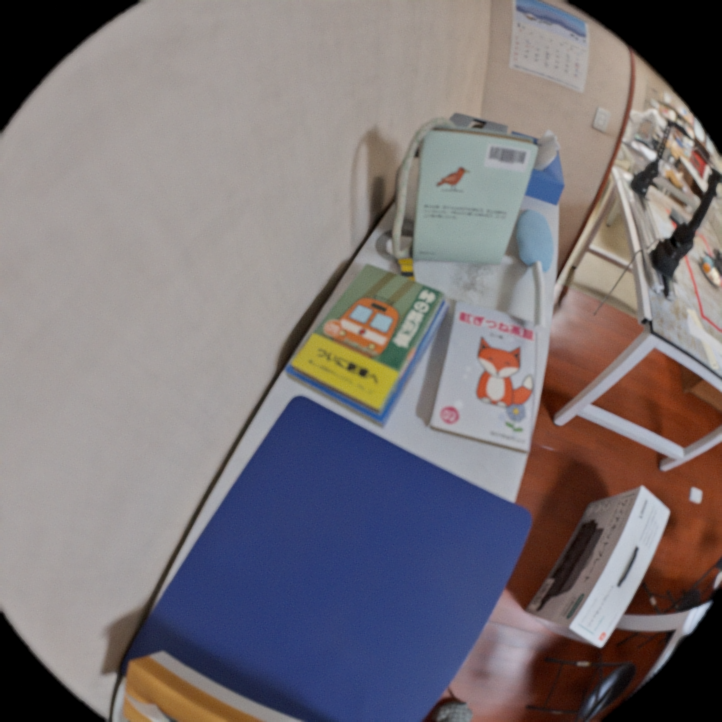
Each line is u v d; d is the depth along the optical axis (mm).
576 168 1258
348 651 248
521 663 988
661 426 1430
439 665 235
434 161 331
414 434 350
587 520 1206
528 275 451
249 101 194
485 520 301
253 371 360
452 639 247
